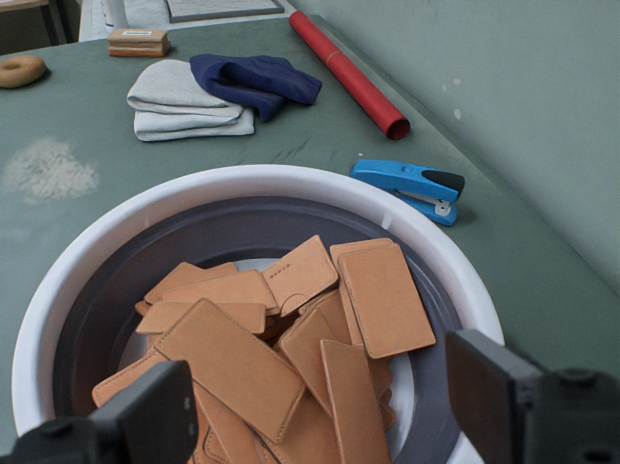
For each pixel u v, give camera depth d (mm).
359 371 326
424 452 289
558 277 490
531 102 565
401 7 792
